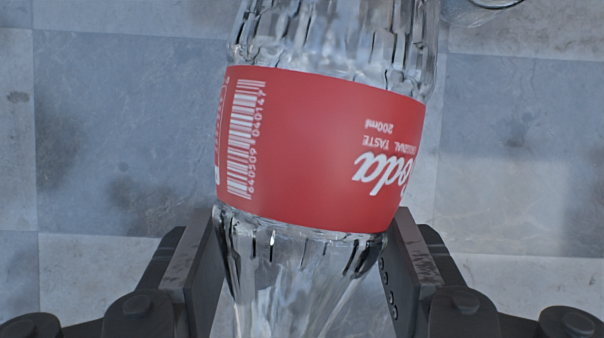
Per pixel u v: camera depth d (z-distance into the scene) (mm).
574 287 397
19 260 386
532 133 379
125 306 78
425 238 112
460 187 384
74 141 374
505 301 398
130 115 372
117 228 384
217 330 397
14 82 367
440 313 79
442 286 89
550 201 387
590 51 371
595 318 78
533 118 377
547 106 376
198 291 94
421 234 113
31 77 366
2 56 364
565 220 389
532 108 376
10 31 361
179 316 85
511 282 396
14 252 385
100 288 390
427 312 87
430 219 387
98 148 375
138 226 384
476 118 377
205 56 366
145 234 385
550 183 385
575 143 381
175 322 84
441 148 379
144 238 385
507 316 86
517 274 395
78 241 385
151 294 84
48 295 390
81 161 376
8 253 385
